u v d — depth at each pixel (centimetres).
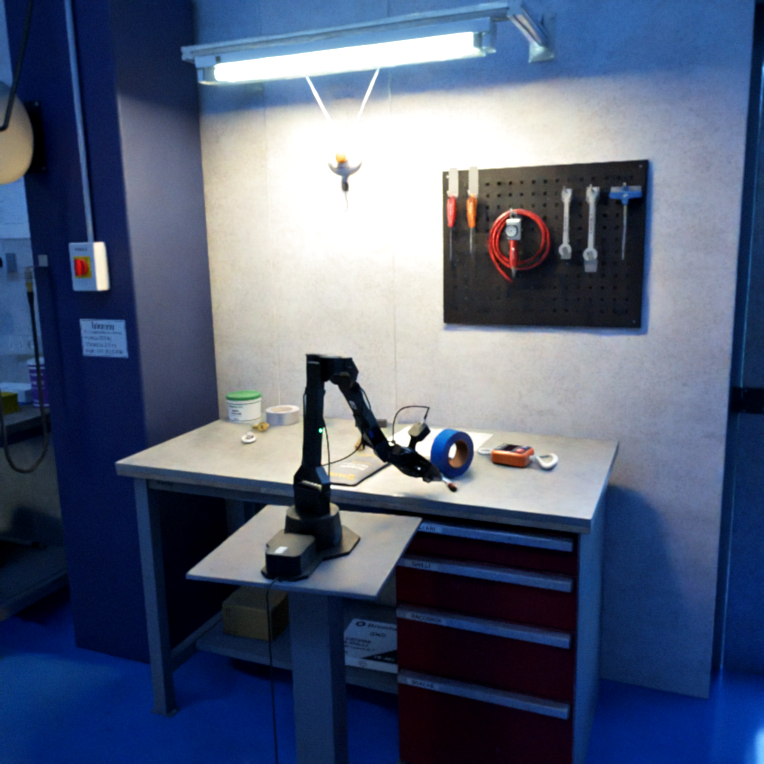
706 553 246.5
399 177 262.5
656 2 222.3
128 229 250.4
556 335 251.9
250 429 271.3
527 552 192.6
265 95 276.3
